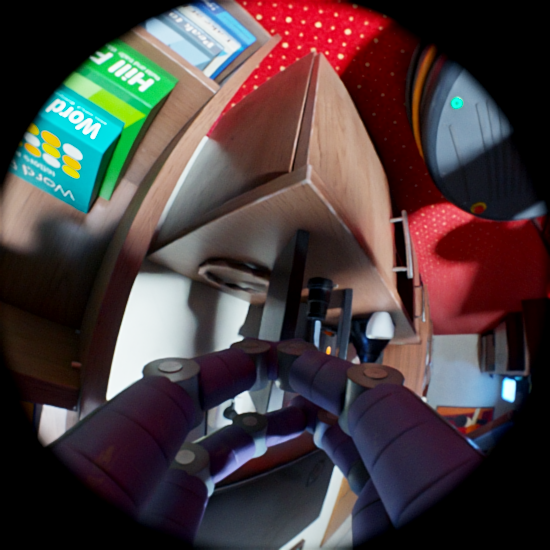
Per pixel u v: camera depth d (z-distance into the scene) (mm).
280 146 230
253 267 353
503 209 375
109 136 159
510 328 1625
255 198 195
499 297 1407
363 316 542
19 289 213
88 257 316
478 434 360
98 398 100
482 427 374
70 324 280
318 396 73
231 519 388
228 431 90
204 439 82
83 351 134
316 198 174
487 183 336
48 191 223
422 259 1211
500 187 325
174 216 408
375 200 377
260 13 286
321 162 208
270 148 244
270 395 170
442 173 373
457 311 2014
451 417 2735
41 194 241
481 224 755
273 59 408
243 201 209
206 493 57
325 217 196
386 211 455
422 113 288
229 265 332
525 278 994
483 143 260
